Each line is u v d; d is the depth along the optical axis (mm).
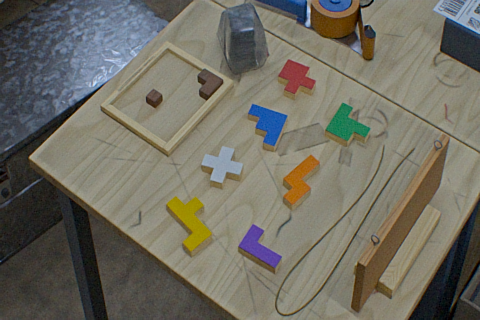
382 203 1500
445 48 1733
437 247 1437
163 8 3079
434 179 1446
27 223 2384
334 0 1764
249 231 1448
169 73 1712
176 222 1484
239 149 1588
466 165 1551
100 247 2416
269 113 1622
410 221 1411
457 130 1607
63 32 2459
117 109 1639
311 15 1785
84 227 1718
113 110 1637
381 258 1335
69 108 2267
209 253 1441
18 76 2346
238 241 1456
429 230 1430
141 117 1637
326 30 1763
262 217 1487
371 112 1641
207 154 1560
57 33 2457
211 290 1395
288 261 1427
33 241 2433
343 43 1762
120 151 1591
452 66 1719
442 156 1431
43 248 2417
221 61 1740
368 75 1706
